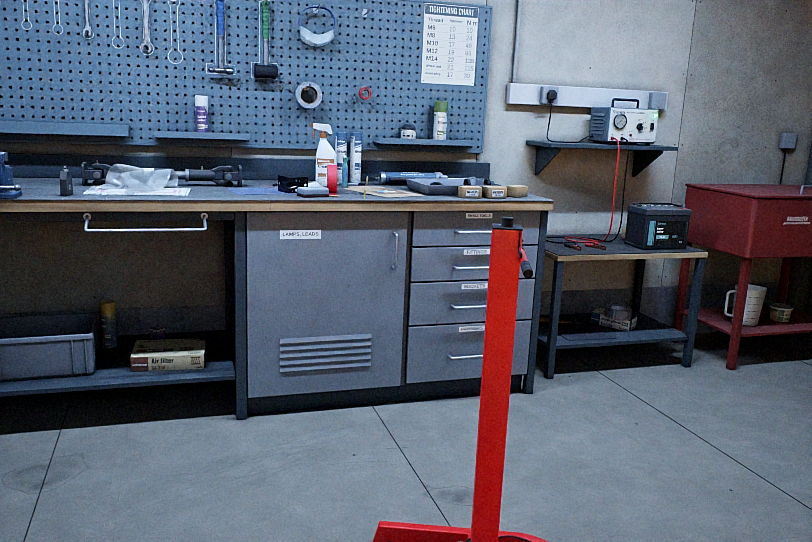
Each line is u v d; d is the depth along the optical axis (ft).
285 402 9.813
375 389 10.186
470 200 9.699
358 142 11.013
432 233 9.743
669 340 12.054
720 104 13.299
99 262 10.596
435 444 9.056
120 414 9.507
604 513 7.658
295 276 9.292
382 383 10.016
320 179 10.448
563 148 12.511
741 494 8.173
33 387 8.733
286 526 7.169
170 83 10.258
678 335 12.205
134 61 10.053
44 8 9.579
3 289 10.281
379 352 9.896
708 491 8.207
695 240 12.855
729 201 12.042
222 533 7.007
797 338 14.208
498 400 5.586
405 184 11.271
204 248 11.016
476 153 12.064
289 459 8.513
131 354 9.421
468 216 9.848
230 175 9.901
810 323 12.997
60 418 9.314
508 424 9.728
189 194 9.008
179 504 7.472
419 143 11.180
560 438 9.378
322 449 8.794
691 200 12.926
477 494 5.774
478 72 11.627
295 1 10.527
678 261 13.804
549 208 10.109
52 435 8.845
